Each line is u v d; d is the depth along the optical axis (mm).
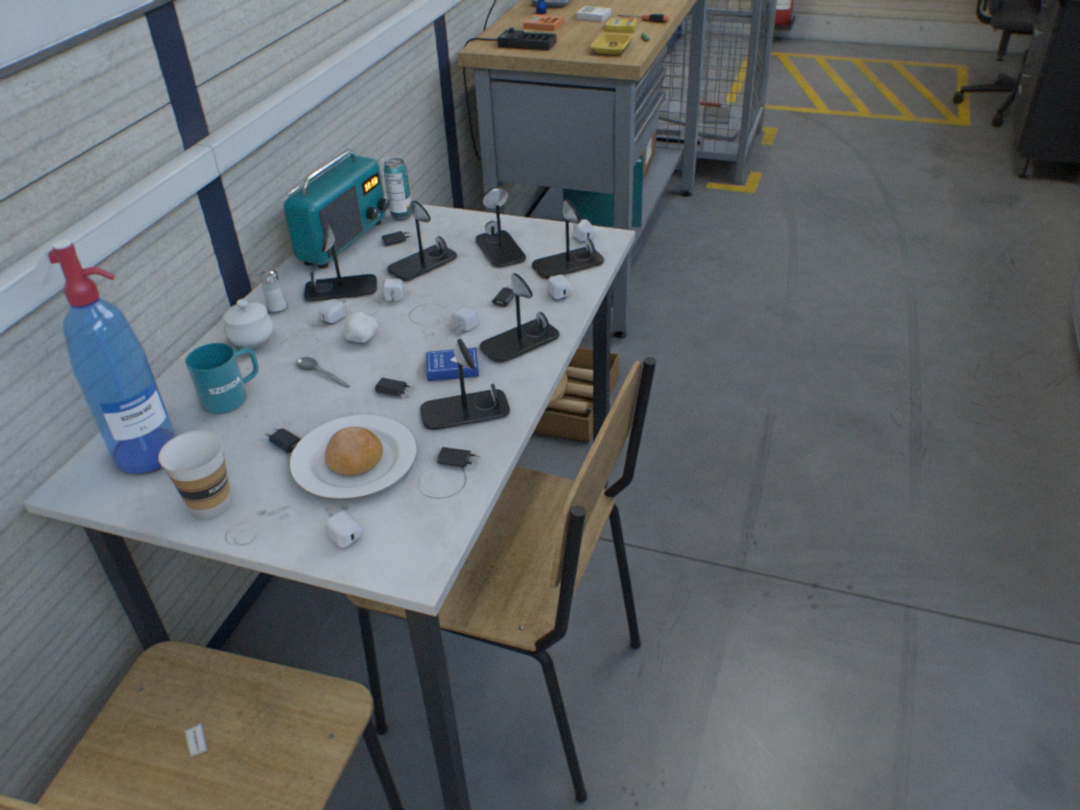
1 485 1439
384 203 2061
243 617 2174
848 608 2134
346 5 2133
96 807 1340
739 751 1864
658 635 2093
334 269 1963
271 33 1887
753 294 3205
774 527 2341
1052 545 2263
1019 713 1909
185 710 1461
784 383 2805
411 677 2028
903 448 2557
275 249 2032
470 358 1496
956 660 2014
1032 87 3653
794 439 2602
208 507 1371
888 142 4164
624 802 1788
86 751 1411
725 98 4246
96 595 1682
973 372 2816
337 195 1924
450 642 2098
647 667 2027
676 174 3979
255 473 1466
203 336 1779
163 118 1635
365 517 1381
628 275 2885
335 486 1417
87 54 1452
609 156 2650
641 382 1606
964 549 2262
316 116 2095
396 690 2003
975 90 4424
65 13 1386
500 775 1841
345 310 1801
